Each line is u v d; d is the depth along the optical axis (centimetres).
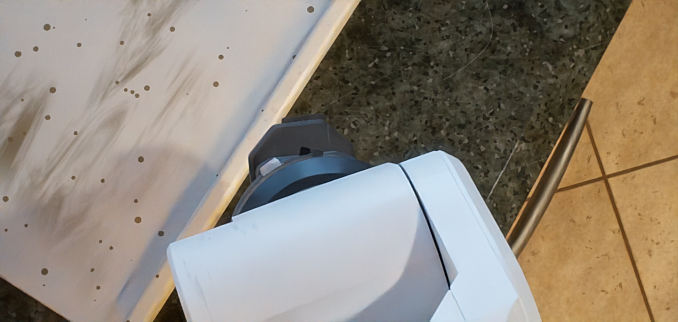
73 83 90.5
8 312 88.5
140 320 86.5
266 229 53.3
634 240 180.8
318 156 61.7
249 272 52.2
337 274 52.2
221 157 89.4
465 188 52.8
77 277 88.0
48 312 88.4
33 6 91.5
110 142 89.7
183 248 53.6
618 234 181.0
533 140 90.9
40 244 88.5
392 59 91.5
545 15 92.0
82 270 88.1
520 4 92.1
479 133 90.5
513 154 90.3
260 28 91.1
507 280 49.0
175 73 90.5
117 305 87.7
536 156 91.1
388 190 53.5
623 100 184.4
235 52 90.8
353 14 92.1
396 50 91.6
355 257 52.3
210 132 89.8
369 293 52.4
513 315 48.1
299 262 52.2
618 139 183.4
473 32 91.8
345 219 52.9
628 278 179.9
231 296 52.0
